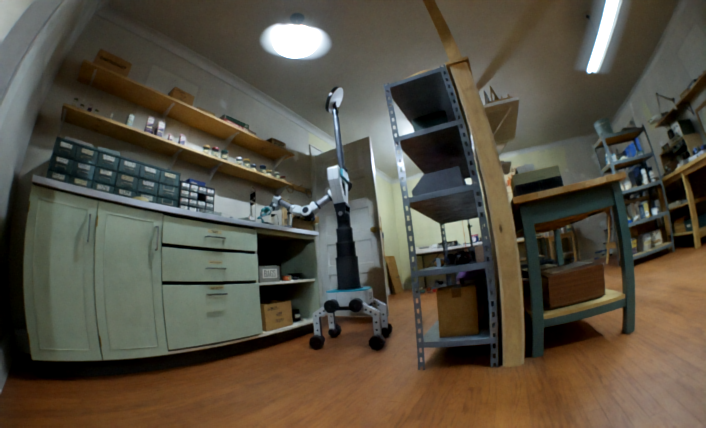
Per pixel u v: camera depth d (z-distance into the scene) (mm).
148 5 1229
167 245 1343
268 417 697
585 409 373
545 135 3997
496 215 1044
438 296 1184
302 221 2971
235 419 652
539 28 1739
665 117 1512
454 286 1264
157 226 1112
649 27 1096
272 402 821
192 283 1653
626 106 2604
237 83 2399
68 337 558
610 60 1847
